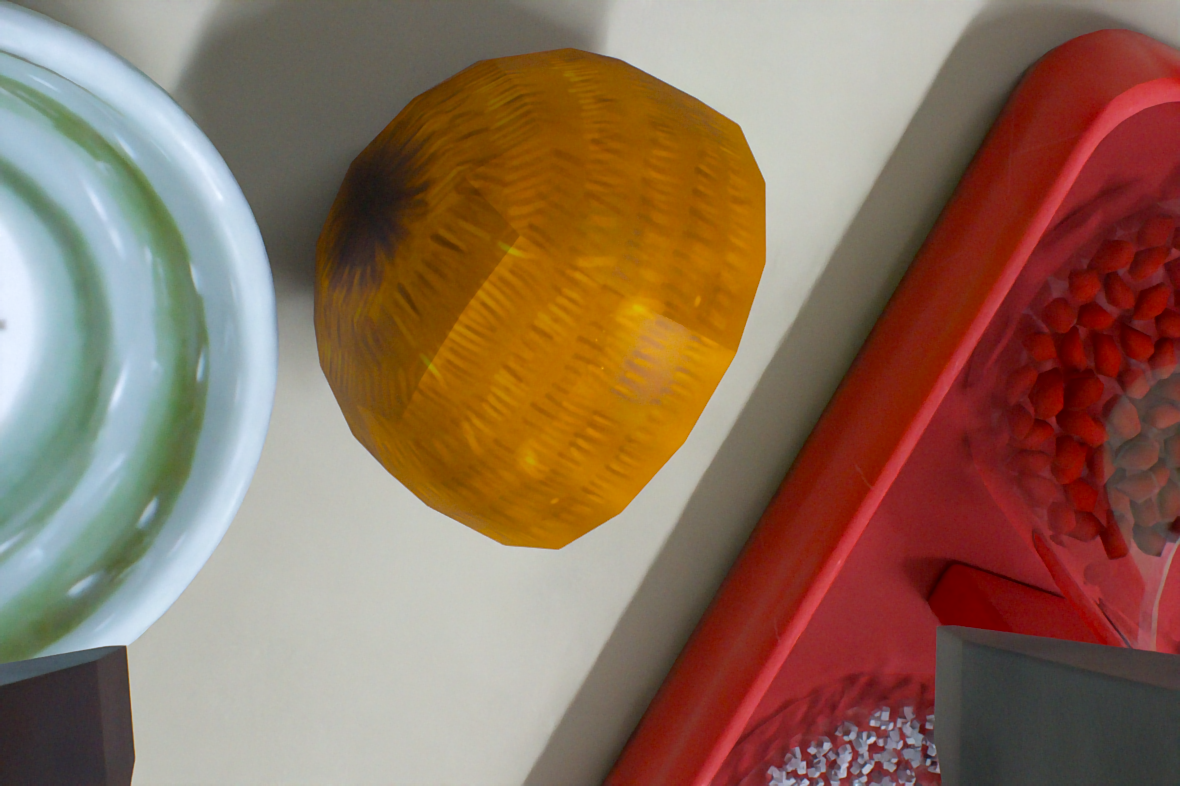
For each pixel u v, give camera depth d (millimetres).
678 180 329
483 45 363
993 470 402
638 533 407
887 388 391
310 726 404
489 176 326
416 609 401
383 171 336
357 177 341
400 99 363
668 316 326
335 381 342
